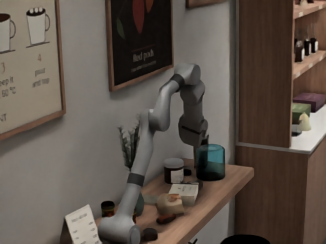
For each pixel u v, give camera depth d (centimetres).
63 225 172.8
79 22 181.9
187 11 249.9
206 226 294.3
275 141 308.7
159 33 227.8
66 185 184.5
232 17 297.4
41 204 174.0
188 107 198.1
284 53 294.7
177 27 242.9
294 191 310.7
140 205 201.3
